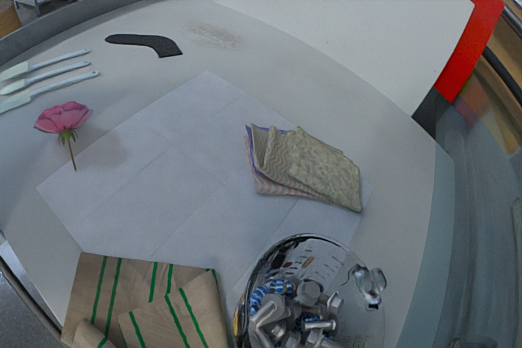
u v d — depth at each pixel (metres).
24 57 0.598
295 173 0.379
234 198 0.389
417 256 0.347
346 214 0.382
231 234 0.362
